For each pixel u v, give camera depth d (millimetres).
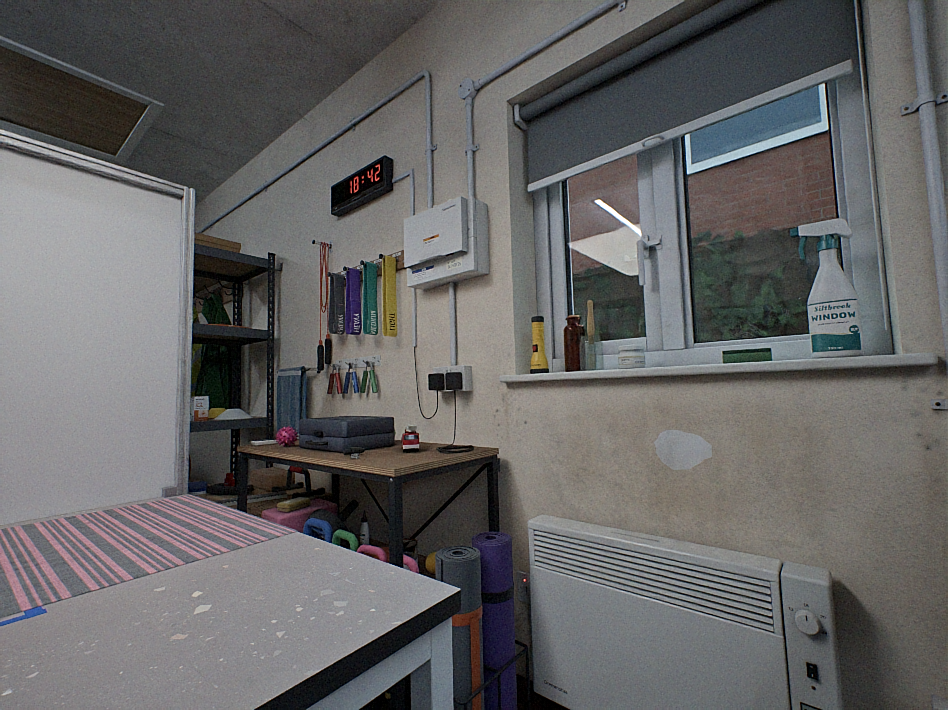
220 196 2973
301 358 2183
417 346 1633
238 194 2777
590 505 1165
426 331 1605
